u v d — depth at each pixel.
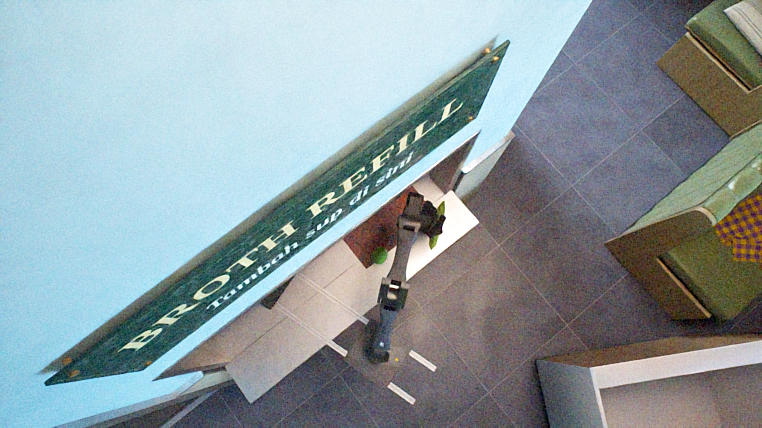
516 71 1.190
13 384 0.737
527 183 3.071
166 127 0.479
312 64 0.561
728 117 3.041
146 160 0.501
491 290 2.925
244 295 1.230
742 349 2.023
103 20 0.337
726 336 2.373
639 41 3.288
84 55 0.349
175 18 0.376
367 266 2.008
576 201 3.043
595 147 3.121
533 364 2.828
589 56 3.266
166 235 0.670
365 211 1.355
